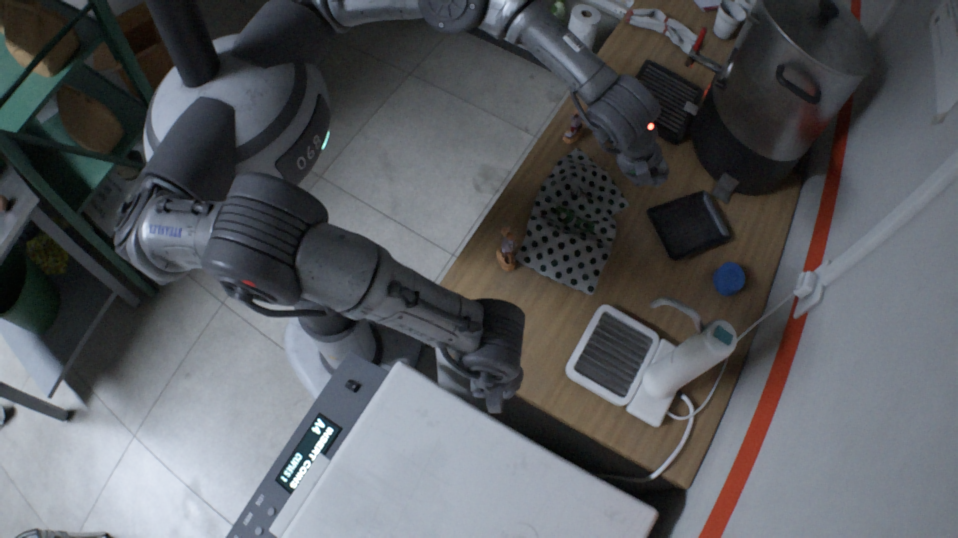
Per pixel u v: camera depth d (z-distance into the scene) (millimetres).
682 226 1138
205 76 582
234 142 590
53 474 1608
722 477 828
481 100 2338
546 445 1274
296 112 627
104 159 1421
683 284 1091
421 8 606
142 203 530
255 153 603
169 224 470
